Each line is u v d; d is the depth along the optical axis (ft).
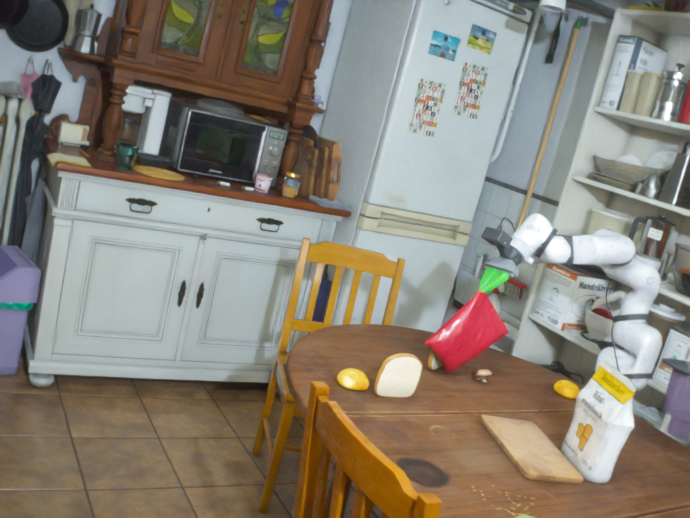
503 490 4.393
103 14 9.649
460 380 6.198
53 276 8.671
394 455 4.505
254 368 10.484
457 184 10.758
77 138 9.668
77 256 8.753
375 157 10.166
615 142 9.458
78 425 8.444
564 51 10.883
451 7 9.751
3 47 9.164
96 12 9.108
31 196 9.669
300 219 10.078
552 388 6.615
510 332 10.568
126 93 8.996
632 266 6.785
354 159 10.600
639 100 8.979
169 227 9.142
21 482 7.023
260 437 8.833
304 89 10.142
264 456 8.966
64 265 8.697
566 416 5.975
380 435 4.739
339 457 3.904
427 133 10.213
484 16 10.050
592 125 9.156
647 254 8.311
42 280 8.967
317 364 5.704
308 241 8.420
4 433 7.791
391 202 10.299
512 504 4.241
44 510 6.705
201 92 9.674
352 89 10.884
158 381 10.237
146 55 9.180
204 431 9.180
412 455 4.567
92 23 9.136
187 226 9.294
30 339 10.175
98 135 10.067
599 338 8.853
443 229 11.092
